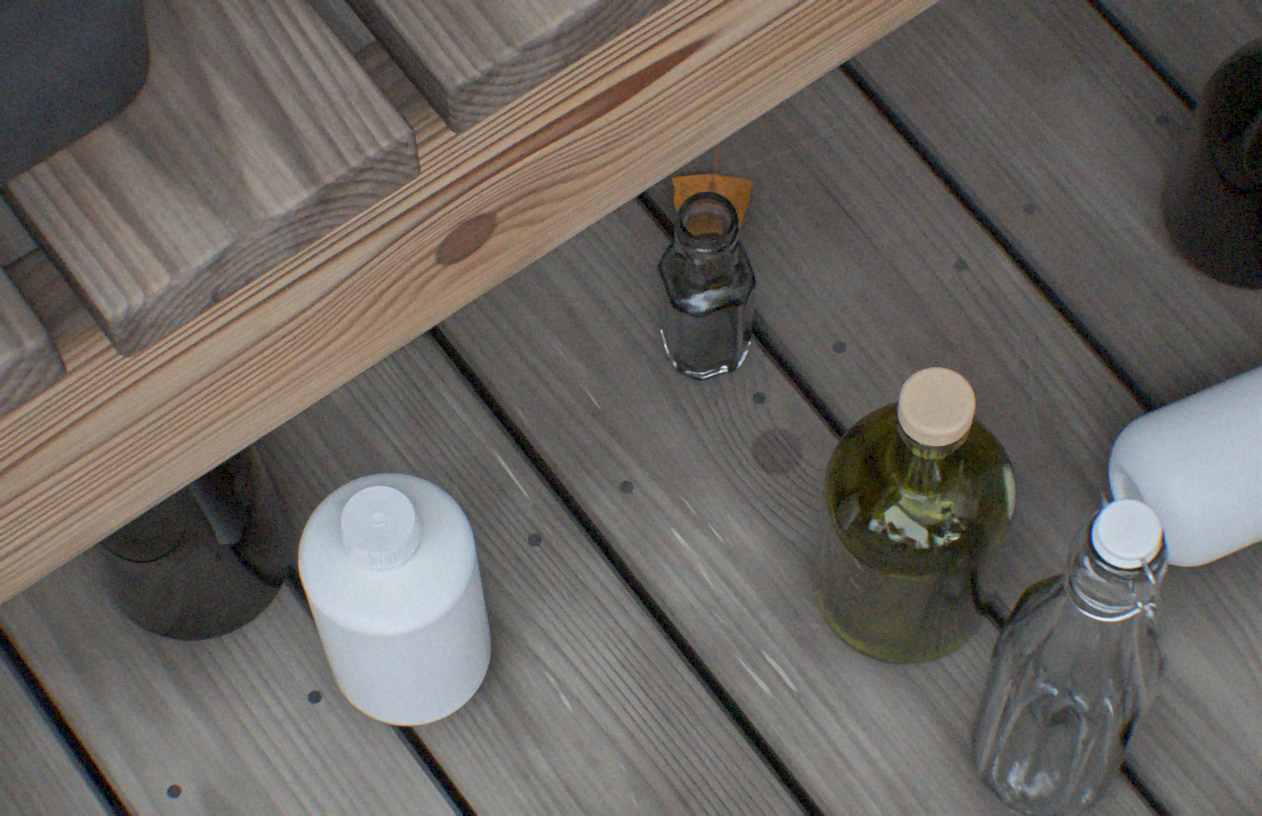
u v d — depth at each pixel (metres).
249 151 0.836
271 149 0.836
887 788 1.303
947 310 1.401
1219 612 1.335
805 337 1.396
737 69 0.987
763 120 1.446
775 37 0.986
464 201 0.937
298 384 0.966
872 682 1.324
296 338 0.939
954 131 1.442
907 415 1.156
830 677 1.325
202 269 0.823
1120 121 1.442
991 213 1.423
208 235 0.824
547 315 1.404
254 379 0.943
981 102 1.448
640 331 1.399
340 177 0.833
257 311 0.908
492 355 1.395
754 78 1.001
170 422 0.930
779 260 1.413
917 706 1.319
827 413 1.391
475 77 0.846
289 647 1.335
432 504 1.209
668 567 1.349
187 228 0.825
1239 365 1.386
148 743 1.317
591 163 0.973
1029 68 1.456
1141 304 1.401
